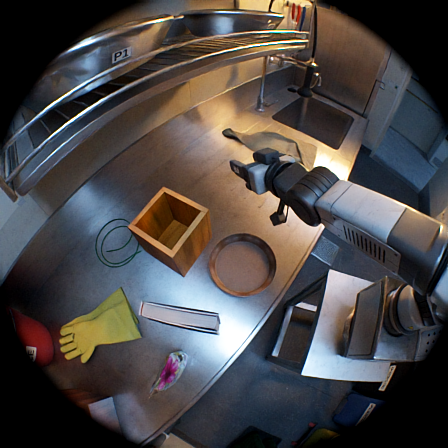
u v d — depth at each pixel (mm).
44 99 165
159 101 583
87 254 571
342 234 248
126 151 585
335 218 239
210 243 605
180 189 705
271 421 909
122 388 375
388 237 169
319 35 841
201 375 417
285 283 546
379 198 203
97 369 392
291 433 837
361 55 777
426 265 125
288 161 357
